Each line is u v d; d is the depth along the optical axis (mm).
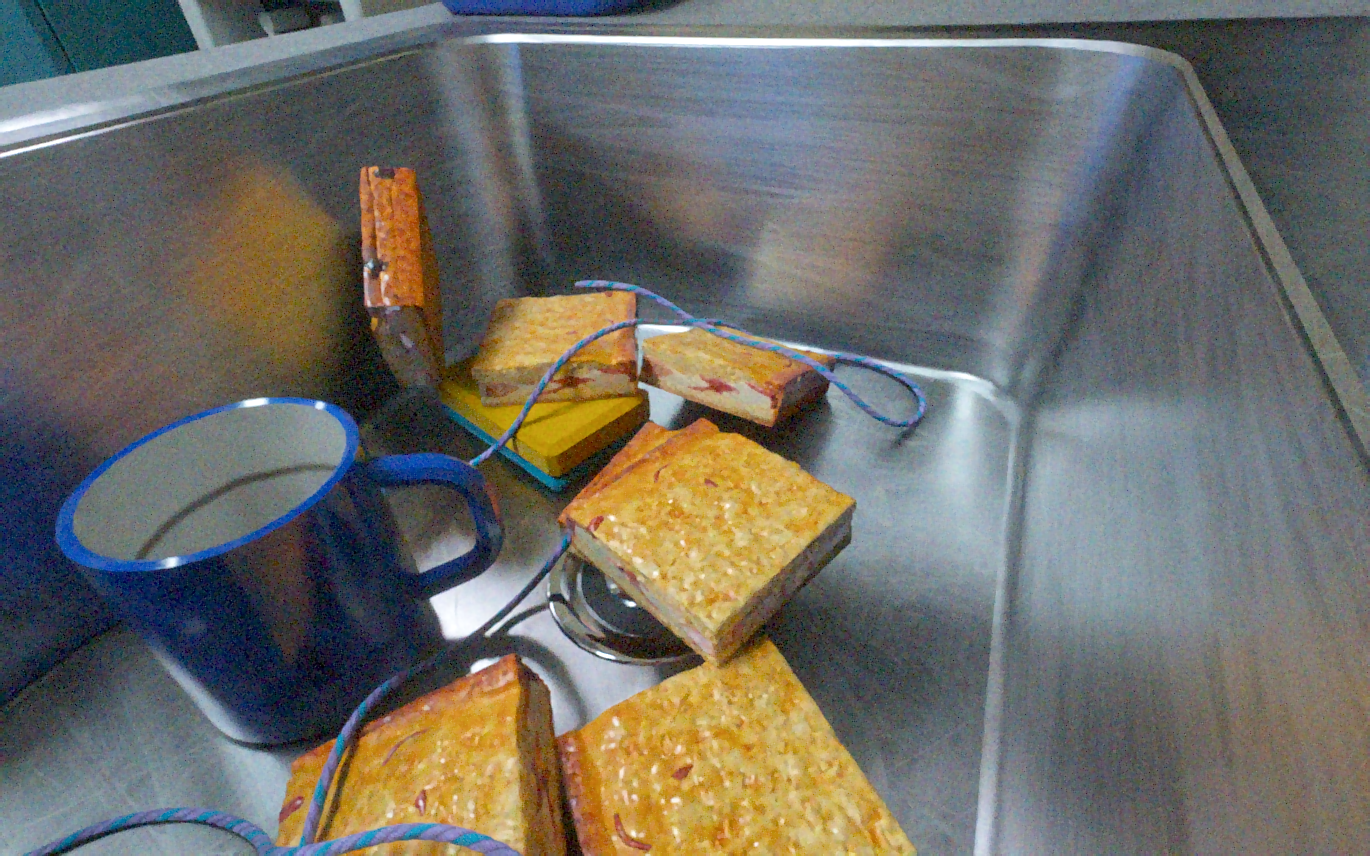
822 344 439
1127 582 165
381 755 211
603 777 213
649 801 205
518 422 344
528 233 476
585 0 467
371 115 379
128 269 287
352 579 231
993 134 344
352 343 388
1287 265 137
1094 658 173
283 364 353
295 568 212
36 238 261
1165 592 143
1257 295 141
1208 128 211
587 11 472
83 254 274
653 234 445
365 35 448
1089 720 166
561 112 427
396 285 314
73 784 245
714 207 419
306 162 349
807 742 217
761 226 414
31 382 265
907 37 344
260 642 217
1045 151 337
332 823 201
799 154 384
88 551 199
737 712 225
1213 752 111
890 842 195
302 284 356
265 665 223
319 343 369
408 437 392
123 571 193
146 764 249
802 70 362
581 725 250
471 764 196
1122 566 171
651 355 366
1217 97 227
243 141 321
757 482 273
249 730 242
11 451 263
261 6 1030
